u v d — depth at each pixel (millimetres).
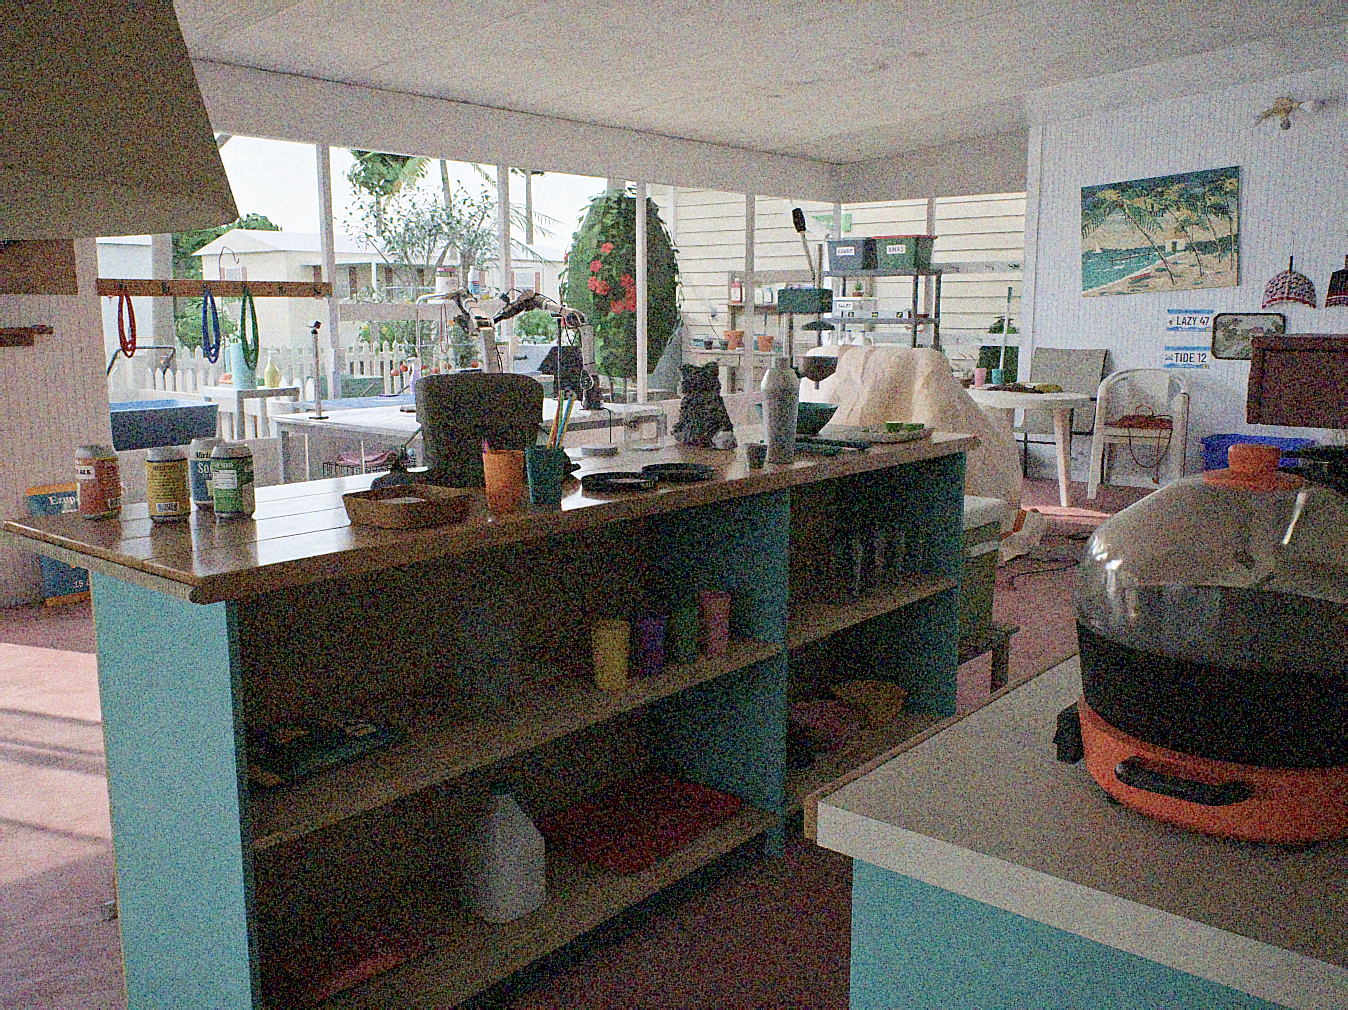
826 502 3505
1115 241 8285
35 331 4976
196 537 1835
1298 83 7454
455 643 2468
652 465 2529
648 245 8422
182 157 295
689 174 8204
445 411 2421
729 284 11548
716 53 6028
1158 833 846
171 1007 1893
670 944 2391
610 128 7570
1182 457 7678
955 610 3331
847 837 888
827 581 3286
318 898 2274
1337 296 7442
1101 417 7843
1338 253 7431
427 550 1852
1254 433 7883
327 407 5763
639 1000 2199
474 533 1921
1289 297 7580
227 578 1597
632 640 2440
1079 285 8513
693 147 8206
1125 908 754
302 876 2241
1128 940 755
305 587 2179
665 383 11778
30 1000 2201
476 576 2493
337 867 2301
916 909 869
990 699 1133
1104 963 779
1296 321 7634
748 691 2758
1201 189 7879
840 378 5919
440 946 2183
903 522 3403
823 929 2448
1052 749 1007
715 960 2333
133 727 1851
